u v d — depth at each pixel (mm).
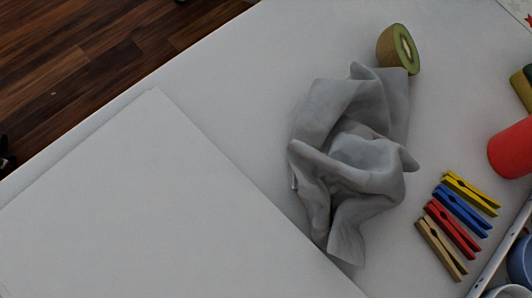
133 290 329
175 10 1294
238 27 447
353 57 463
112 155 364
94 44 1200
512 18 546
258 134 408
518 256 390
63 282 320
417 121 450
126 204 352
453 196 415
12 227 326
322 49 458
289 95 430
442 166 437
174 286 336
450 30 510
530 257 412
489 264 397
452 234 401
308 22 468
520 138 404
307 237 382
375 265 384
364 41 474
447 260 389
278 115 419
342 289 362
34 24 1185
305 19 469
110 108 388
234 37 442
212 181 374
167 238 349
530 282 375
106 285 326
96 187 352
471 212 413
